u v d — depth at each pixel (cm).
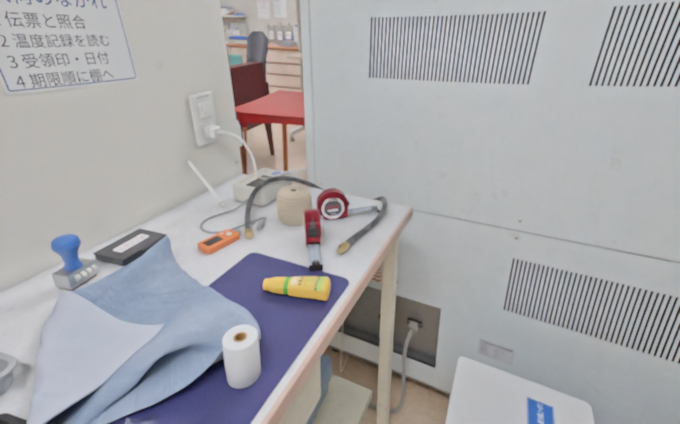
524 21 85.3
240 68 308.2
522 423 87.8
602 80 83.9
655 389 103.2
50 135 67.7
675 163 84.1
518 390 94.7
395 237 82.1
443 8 90.7
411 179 109.3
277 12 582.9
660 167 85.3
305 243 75.0
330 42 104.9
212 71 95.8
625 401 107.5
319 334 55.7
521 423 87.7
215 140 99.5
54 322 56.3
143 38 79.0
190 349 52.4
